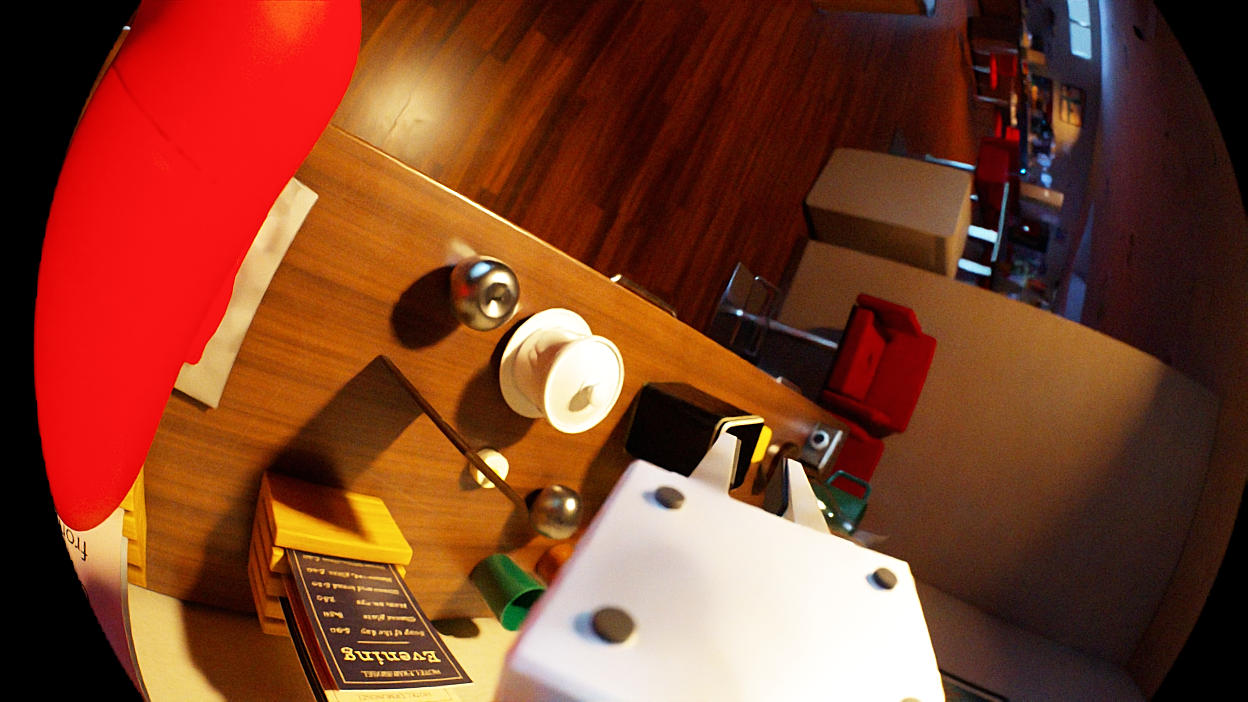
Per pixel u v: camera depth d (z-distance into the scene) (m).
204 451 0.264
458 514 0.480
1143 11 1.129
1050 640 1.266
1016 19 5.251
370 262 0.342
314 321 0.320
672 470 0.586
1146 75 2.053
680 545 0.077
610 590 0.063
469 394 0.450
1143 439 1.255
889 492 2.005
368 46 0.901
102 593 0.075
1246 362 0.574
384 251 0.348
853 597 0.075
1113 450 1.361
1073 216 9.836
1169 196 2.005
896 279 2.252
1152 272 2.562
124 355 0.051
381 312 0.362
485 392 0.463
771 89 2.074
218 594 0.278
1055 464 1.546
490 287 0.367
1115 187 4.570
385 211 0.338
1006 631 1.302
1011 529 1.597
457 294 0.360
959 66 4.798
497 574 0.546
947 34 4.155
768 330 2.298
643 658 0.052
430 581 0.473
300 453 0.335
